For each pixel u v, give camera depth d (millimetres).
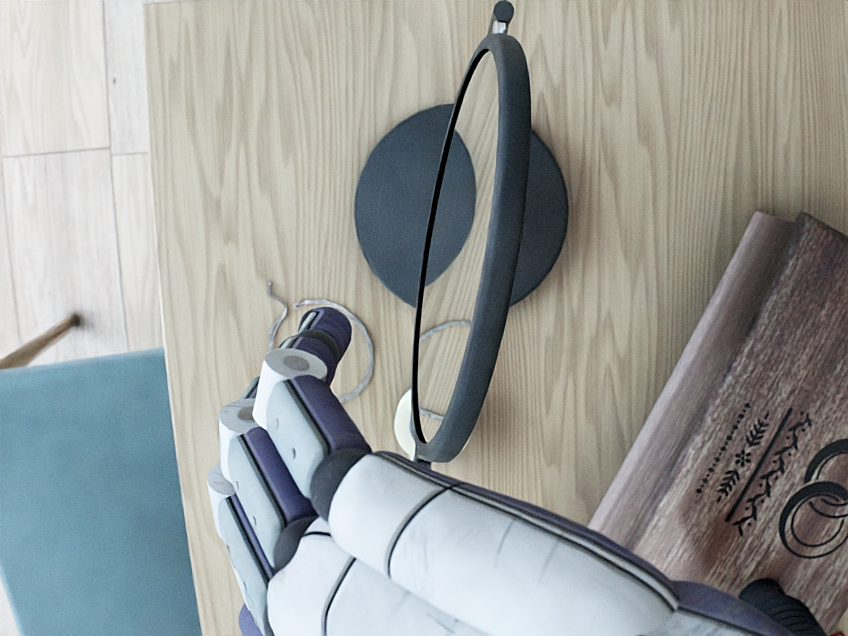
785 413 538
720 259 628
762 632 133
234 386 652
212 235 629
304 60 603
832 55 595
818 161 612
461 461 662
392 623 151
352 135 613
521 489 666
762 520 553
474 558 144
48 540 987
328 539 162
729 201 619
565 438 657
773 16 591
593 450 659
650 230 624
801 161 612
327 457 163
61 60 1326
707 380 573
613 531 613
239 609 692
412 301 625
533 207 607
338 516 154
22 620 1012
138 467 965
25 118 1345
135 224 1380
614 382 648
